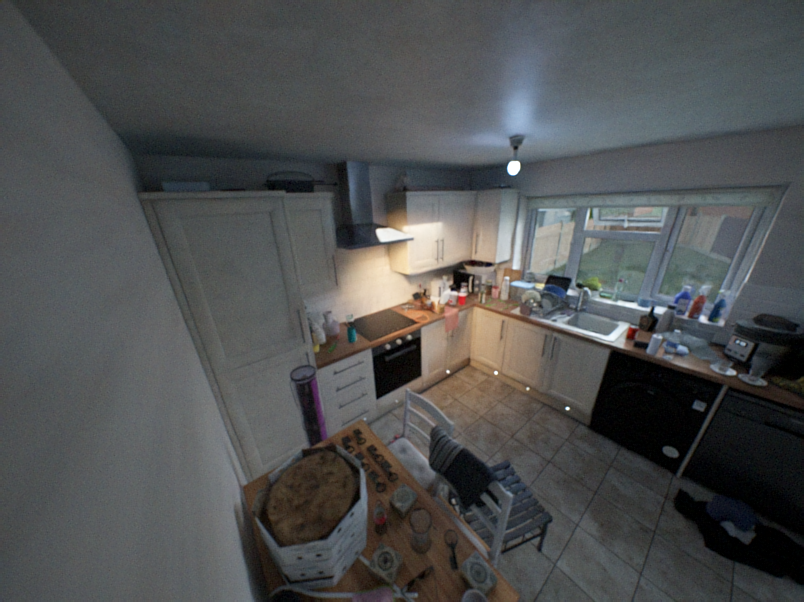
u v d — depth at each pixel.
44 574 0.171
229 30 0.533
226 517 0.804
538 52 0.669
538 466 2.118
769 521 1.676
